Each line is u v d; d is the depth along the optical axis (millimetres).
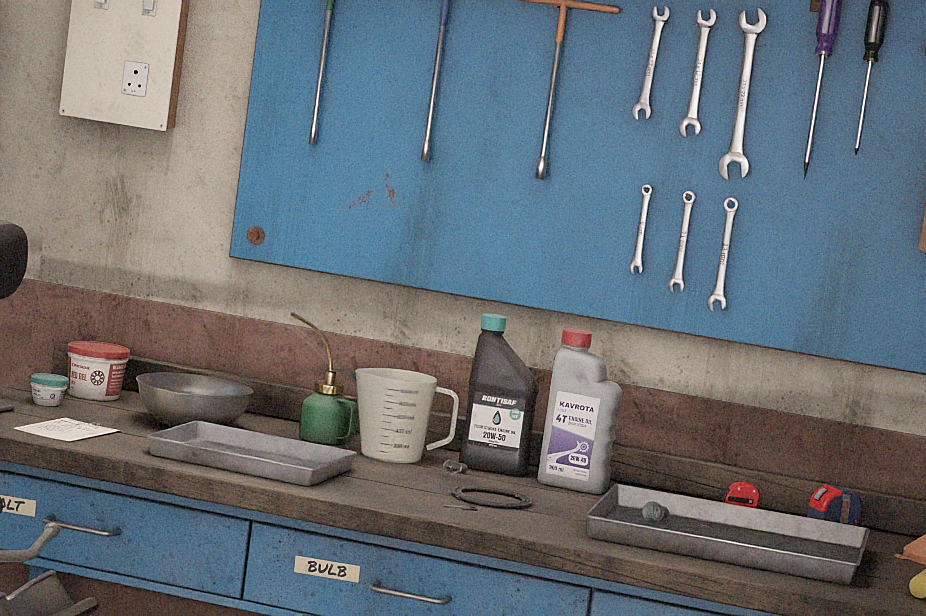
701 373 3920
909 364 3809
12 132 4220
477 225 3984
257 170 4082
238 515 3575
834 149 3813
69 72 4127
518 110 3949
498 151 3964
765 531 3693
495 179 3969
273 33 4054
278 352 4119
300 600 3557
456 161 3985
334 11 4021
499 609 3474
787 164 3836
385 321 4061
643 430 3955
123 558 3630
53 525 2299
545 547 3425
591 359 3802
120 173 4171
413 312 4046
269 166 4076
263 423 4038
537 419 4003
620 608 3424
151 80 4087
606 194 3920
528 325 3993
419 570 3502
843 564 3403
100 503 3632
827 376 3865
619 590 3424
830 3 3763
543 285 3962
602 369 3810
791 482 3865
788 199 3840
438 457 3948
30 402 3942
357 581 3529
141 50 4087
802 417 3881
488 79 3958
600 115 3912
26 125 4212
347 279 4073
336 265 4058
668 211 3895
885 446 3849
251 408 4110
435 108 3987
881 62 3782
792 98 3825
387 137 4014
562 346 3981
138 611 4231
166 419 3865
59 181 4204
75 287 4212
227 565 3584
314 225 4062
